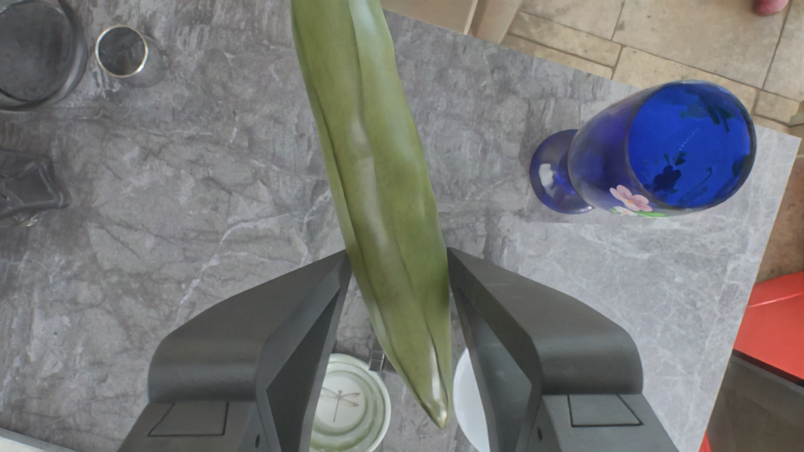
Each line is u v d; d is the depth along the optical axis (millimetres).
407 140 124
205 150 346
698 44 1076
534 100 343
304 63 125
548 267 346
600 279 346
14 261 348
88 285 348
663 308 346
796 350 723
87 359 350
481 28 889
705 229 344
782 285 1003
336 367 338
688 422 347
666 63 1078
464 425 291
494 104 343
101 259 348
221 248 347
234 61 344
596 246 345
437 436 349
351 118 119
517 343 79
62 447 349
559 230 345
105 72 345
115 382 350
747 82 1077
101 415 351
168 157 346
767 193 343
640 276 345
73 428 351
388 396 326
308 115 344
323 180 345
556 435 63
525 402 100
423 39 342
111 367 350
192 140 345
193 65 344
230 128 345
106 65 323
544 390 69
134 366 350
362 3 123
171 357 68
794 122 1060
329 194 346
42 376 350
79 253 348
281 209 346
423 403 127
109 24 344
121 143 346
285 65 344
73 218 347
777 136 342
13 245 348
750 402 762
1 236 348
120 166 346
